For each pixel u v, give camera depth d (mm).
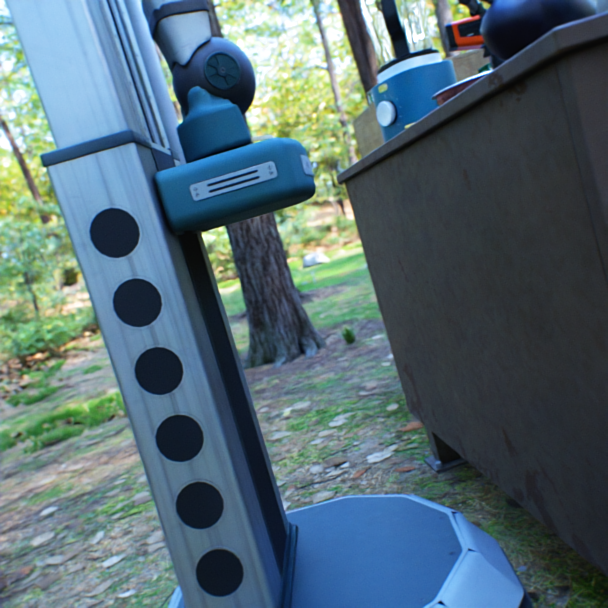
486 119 927
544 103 777
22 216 44804
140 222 854
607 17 698
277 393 3360
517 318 1019
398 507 1142
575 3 928
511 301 1021
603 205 728
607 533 957
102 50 851
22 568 2108
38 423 4287
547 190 824
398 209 1458
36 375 7428
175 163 1065
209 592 903
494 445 1306
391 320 1839
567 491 1041
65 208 856
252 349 4258
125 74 916
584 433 925
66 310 19077
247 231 4168
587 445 928
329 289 7722
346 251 14992
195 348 870
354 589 940
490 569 948
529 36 903
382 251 1707
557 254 846
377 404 2685
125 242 857
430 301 1427
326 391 3115
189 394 876
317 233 21149
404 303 1645
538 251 891
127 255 858
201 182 870
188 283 915
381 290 1849
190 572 902
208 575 901
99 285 865
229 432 909
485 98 899
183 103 939
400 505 1147
